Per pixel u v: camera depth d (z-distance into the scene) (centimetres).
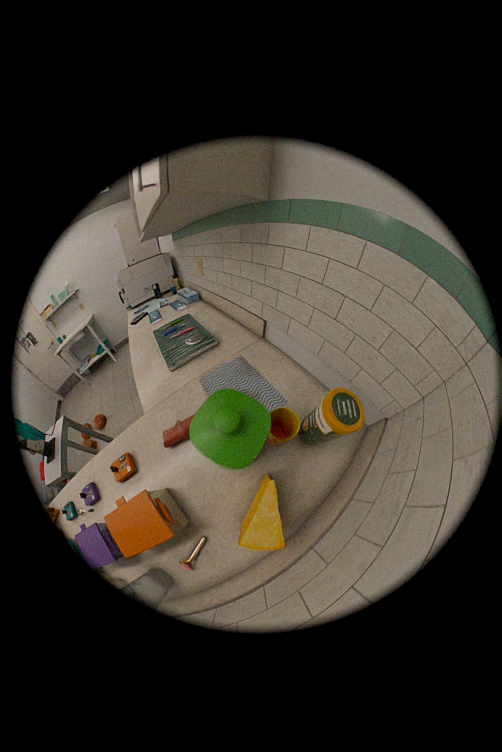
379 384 32.3
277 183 13.3
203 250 54.4
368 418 41.7
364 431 42.0
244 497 30.7
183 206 17.0
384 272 16.2
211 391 48.1
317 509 28.1
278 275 38.1
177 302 89.1
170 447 36.3
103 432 105.0
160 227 32.6
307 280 32.4
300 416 44.9
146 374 50.6
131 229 54.9
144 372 51.1
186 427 36.7
